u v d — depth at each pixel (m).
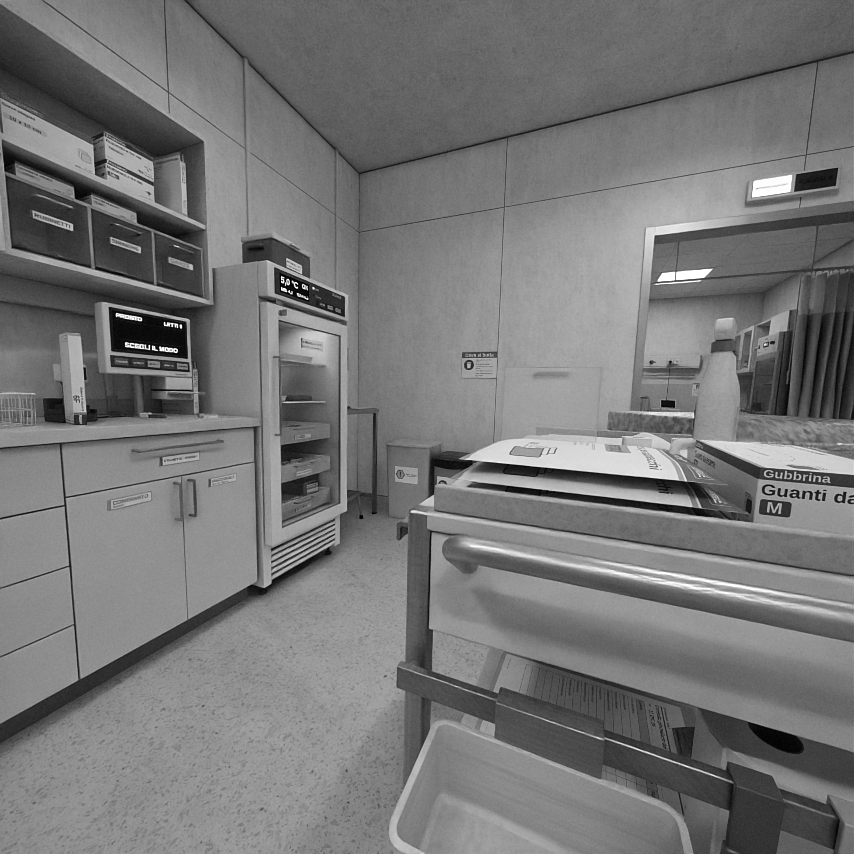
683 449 0.931
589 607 0.333
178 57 1.893
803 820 0.262
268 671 1.371
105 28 1.612
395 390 3.418
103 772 0.998
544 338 2.871
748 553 0.286
